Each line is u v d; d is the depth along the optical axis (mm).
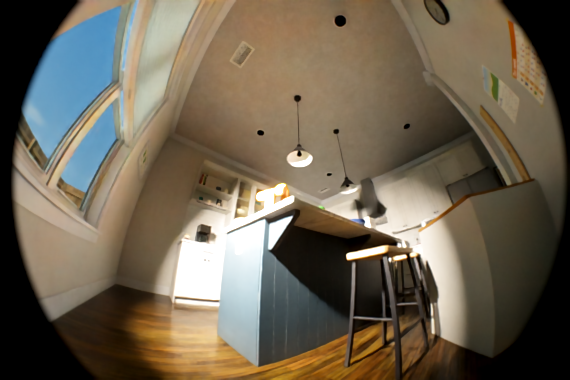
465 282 512
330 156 3794
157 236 2306
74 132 460
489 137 1105
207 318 1371
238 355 705
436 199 2676
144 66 802
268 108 2729
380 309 1560
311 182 4781
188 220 2783
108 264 1228
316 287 1094
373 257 851
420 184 3032
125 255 1823
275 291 882
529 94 322
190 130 3081
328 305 1094
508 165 892
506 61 390
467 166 2314
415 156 3645
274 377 507
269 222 1060
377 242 1891
